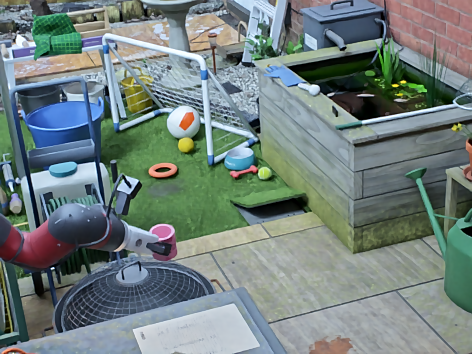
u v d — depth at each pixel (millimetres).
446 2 3929
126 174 4501
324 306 3266
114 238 1854
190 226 3925
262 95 4317
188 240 3792
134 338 2227
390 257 3554
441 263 3489
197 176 4412
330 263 3541
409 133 3423
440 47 4053
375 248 3620
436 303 3240
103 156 4717
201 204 4113
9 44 4987
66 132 4329
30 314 3353
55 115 4671
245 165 4409
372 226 3563
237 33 6472
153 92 5405
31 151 3151
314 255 3607
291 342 3077
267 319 3213
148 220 4004
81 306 2863
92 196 3374
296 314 3230
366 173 3436
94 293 2915
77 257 3128
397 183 3510
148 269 2719
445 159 3541
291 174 4134
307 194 3976
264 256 3625
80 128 4351
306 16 4521
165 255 2028
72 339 2243
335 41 4283
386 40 4452
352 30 4442
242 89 5407
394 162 3459
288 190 4071
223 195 4179
